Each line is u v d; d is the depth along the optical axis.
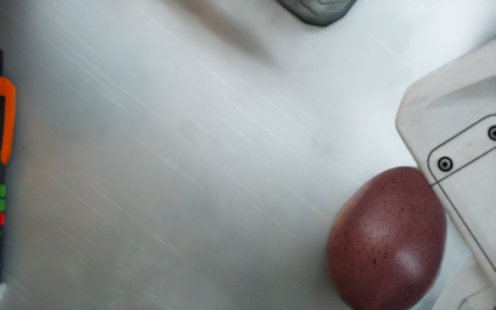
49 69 0.591
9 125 0.574
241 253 0.587
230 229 0.588
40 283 0.587
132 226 0.588
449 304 0.340
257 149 0.589
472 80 0.309
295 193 0.588
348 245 0.536
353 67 0.591
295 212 0.588
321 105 0.590
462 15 0.592
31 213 0.588
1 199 0.573
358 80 0.591
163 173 0.589
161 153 0.589
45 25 0.592
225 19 0.592
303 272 0.587
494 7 0.592
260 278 0.587
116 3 0.592
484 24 0.592
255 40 0.591
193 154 0.589
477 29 0.592
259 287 0.587
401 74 0.591
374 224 0.533
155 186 0.589
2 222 0.576
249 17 0.592
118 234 0.588
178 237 0.588
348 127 0.590
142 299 0.586
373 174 0.589
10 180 0.589
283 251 0.587
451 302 0.339
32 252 0.587
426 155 0.324
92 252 0.587
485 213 0.320
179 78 0.591
